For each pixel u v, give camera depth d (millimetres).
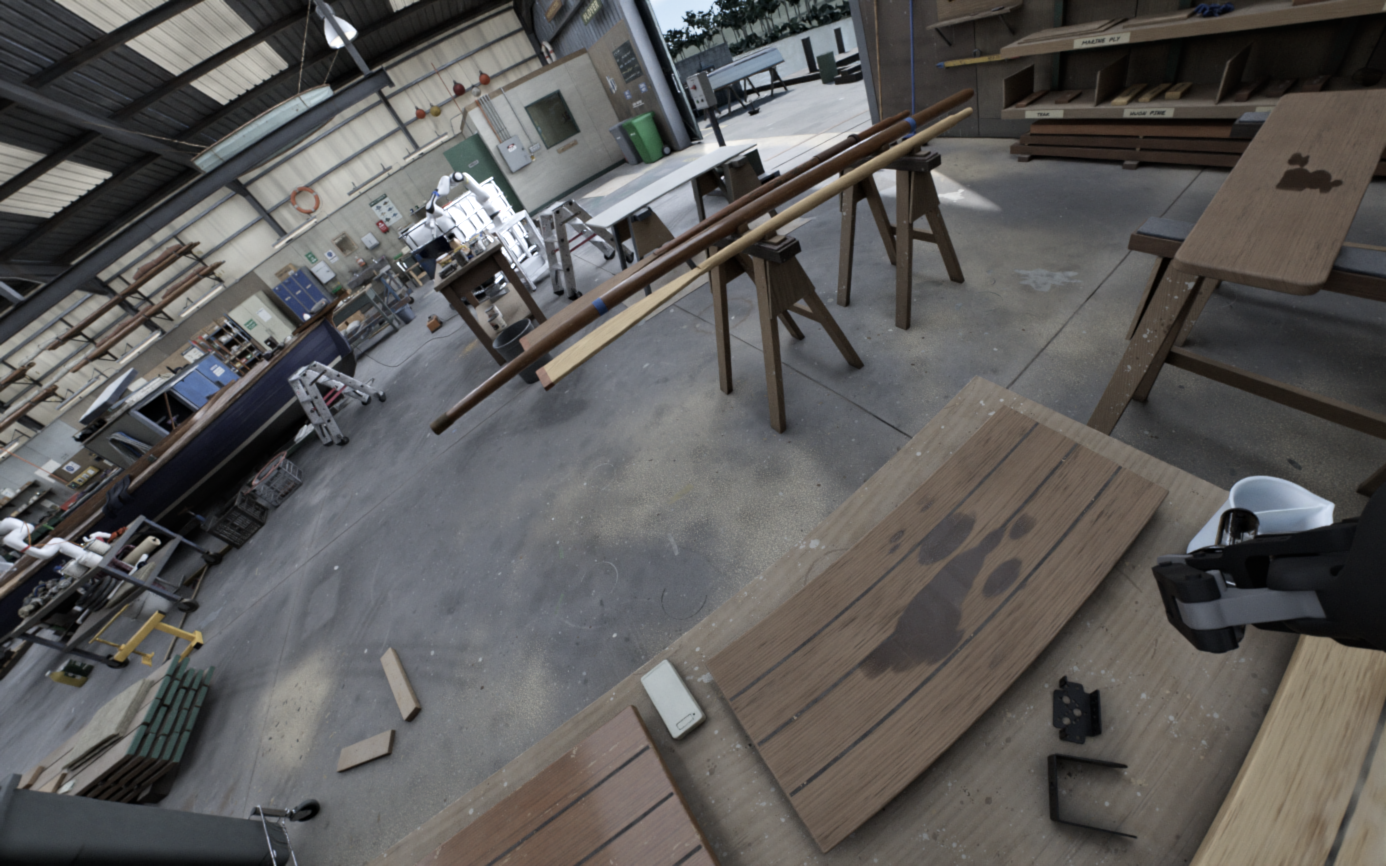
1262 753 254
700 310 2769
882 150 1643
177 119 5871
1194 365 1004
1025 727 364
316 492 3334
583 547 1764
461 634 1660
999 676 377
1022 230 2159
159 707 1654
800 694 442
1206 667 328
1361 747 229
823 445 1678
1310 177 672
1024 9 2416
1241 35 1685
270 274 8801
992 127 3158
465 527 2151
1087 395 1354
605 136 8739
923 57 3213
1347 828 208
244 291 8634
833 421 1741
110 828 779
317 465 3792
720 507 1658
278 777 1435
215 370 6161
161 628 2251
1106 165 2325
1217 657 329
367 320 7350
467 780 1210
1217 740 292
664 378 2385
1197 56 1885
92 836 738
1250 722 288
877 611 474
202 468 3457
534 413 2672
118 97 4771
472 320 3151
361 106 8485
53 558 2865
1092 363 1430
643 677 541
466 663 1548
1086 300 1648
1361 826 206
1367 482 781
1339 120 755
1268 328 1208
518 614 1635
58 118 4398
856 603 490
